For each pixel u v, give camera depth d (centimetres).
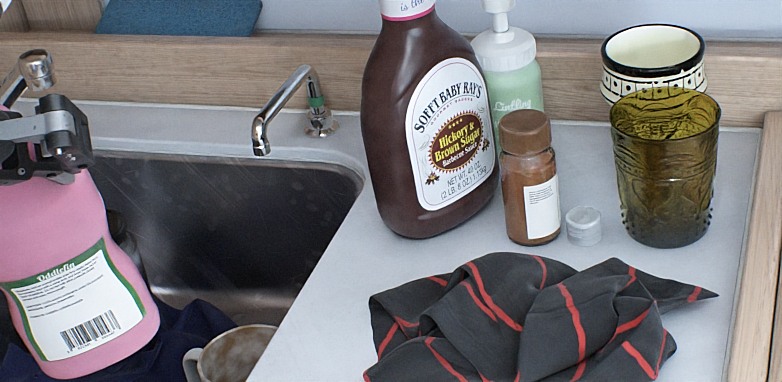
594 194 98.1
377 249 95.7
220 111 119.2
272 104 102.2
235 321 118.6
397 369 80.9
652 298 83.1
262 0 123.8
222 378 103.4
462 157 93.6
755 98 101.7
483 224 96.6
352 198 109.2
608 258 90.7
